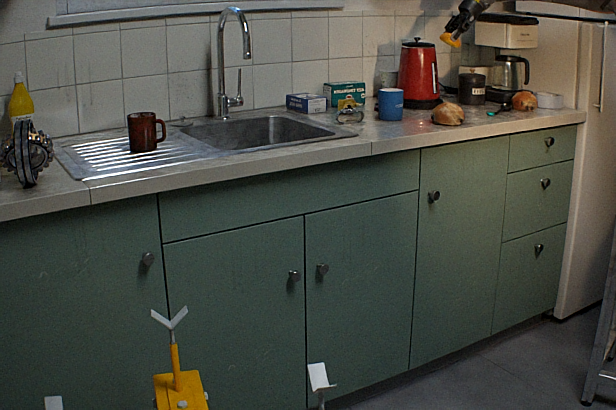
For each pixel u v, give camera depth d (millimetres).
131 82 1966
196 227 1579
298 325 1830
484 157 2049
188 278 1604
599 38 2195
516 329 2527
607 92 2302
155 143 1693
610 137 2386
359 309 1936
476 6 2047
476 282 2196
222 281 1659
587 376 1992
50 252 1395
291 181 1688
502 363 2329
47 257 1394
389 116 1998
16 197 1314
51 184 1402
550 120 2127
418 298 2060
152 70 1992
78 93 1884
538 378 2214
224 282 1663
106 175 1456
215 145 2018
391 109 1990
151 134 1677
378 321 1993
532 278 2375
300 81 2286
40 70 1800
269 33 2171
